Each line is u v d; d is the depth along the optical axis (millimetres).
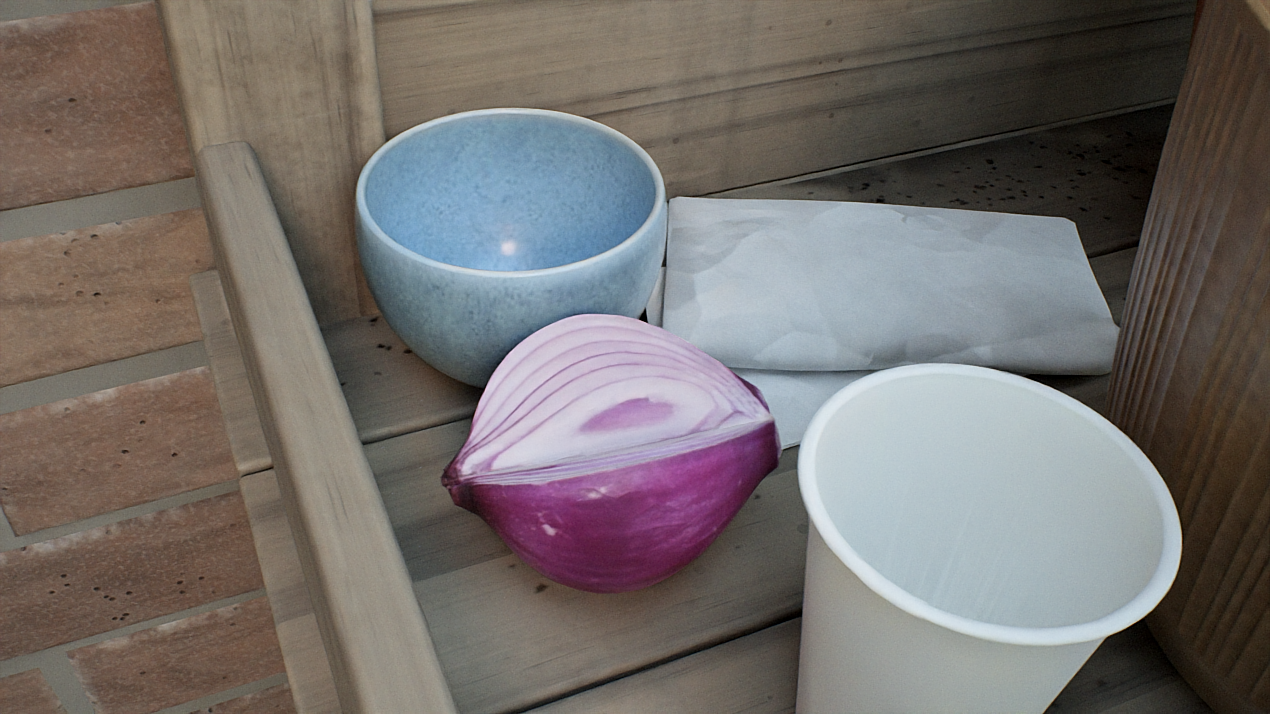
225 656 562
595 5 371
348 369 363
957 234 388
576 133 359
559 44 375
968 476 256
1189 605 254
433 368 365
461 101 375
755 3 395
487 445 283
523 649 288
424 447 340
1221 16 215
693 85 407
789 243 381
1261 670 241
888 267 373
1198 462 234
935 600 279
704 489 264
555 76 383
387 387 358
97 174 382
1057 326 364
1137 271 264
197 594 525
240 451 335
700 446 270
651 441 287
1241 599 237
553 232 379
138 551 494
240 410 348
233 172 310
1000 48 454
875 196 449
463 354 315
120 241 400
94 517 477
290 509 274
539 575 306
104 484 464
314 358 255
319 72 322
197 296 388
